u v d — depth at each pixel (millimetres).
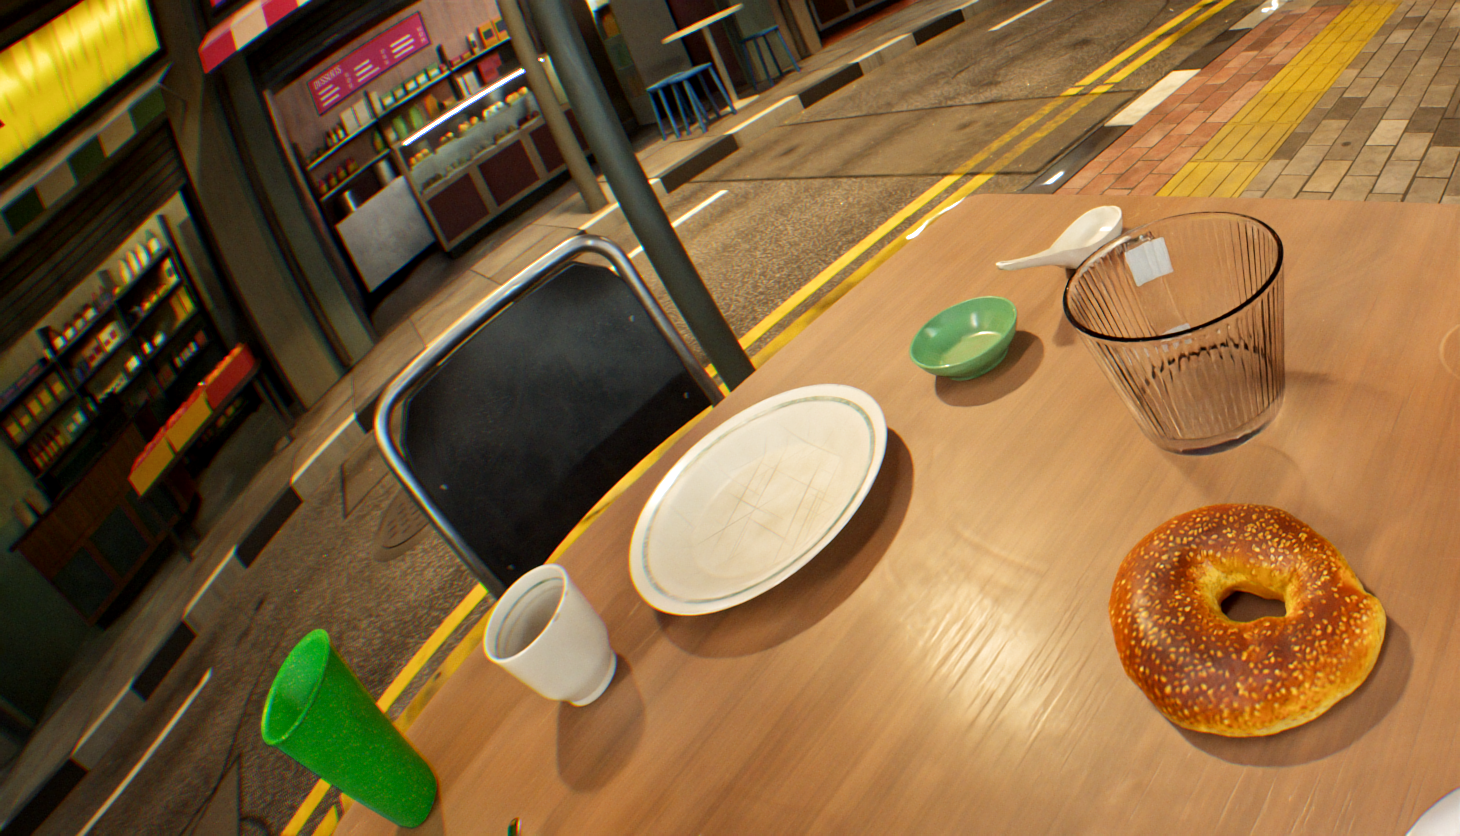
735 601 309
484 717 266
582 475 692
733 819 229
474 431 581
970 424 426
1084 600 308
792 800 237
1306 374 404
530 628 284
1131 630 259
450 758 237
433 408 537
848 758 254
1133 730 253
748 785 243
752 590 316
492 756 244
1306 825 212
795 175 3639
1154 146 2788
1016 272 569
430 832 191
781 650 304
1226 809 221
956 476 390
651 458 1758
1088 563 325
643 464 1741
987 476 386
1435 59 2966
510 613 275
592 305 720
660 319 781
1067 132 3120
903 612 316
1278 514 298
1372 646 248
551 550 636
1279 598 282
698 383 820
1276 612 286
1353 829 207
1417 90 2720
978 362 446
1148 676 247
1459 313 418
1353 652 244
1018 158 2992
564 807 225
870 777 246
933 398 454
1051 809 229
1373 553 300
